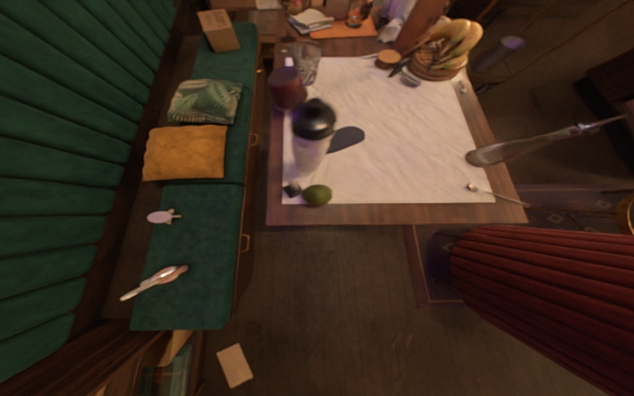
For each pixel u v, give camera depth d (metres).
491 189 0.375
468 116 0.435
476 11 1.617
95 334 0.569
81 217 0.515
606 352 0.383
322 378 0.839
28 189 0.411
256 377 0.839
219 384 0.831
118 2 0.621
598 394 0.822
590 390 0.827
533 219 1.077
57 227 0.458
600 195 1.126
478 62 1.183
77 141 0.502
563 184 1.149
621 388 0.379
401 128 0.422
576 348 0.431
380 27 0.533
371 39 0.523
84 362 0.464
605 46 1.571
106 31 0.581
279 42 0.518
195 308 0.544
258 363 0.856
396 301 0.941
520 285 0.542
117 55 0.615
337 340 0.886
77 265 0.498
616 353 0.371
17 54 0.399
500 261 0.621
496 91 1.403
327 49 0.509
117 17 0.617
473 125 0.427
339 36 0.520
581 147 1.242
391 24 0.494
